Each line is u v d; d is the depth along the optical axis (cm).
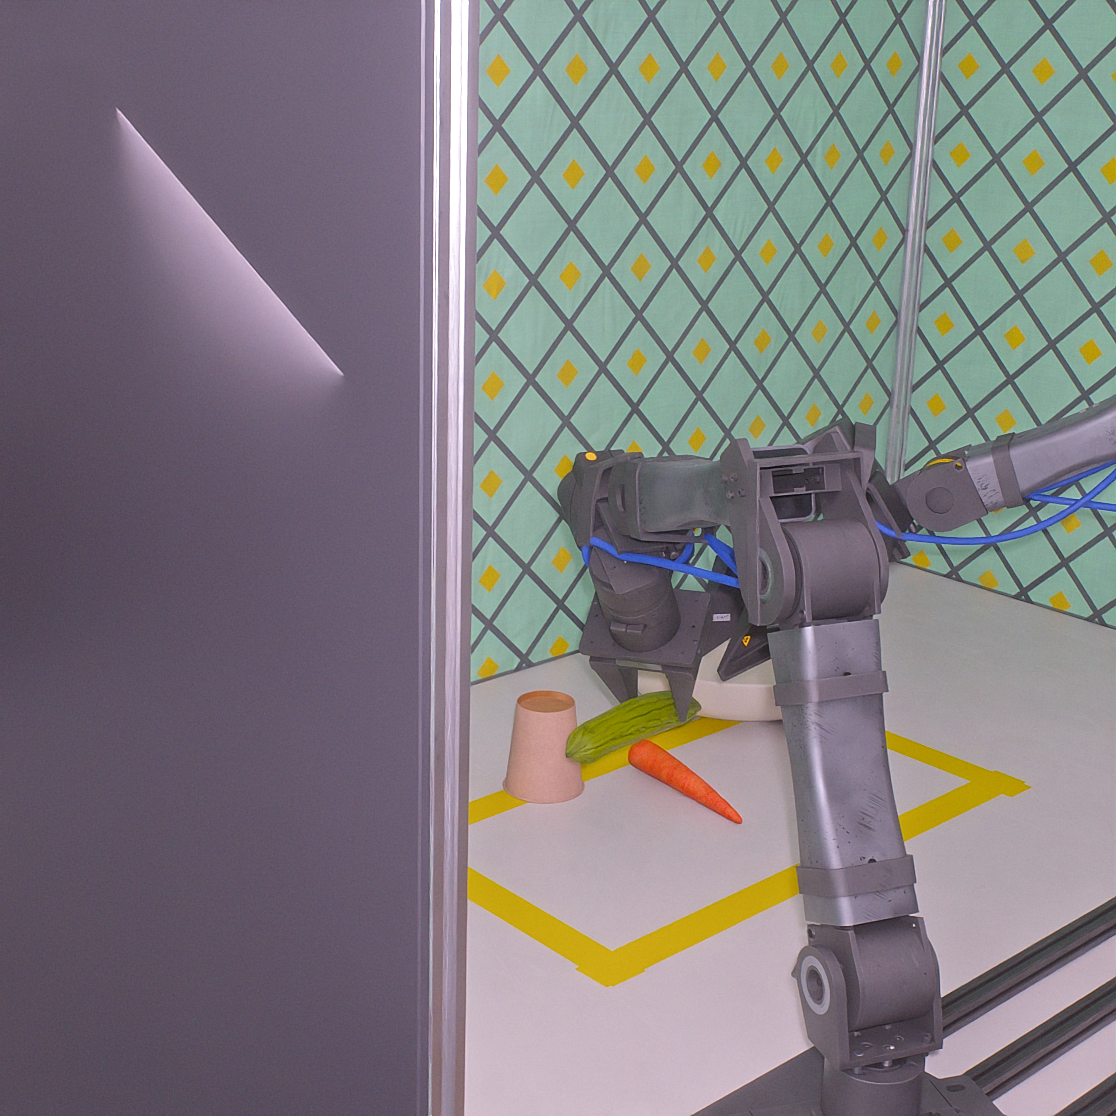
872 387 234.8
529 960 143.5
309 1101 80.8
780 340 219.8
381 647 69.7
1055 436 150.7
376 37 62.8
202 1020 87.1
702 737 186.6
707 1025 135.3
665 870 158.6
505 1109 124.6
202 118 72.0
